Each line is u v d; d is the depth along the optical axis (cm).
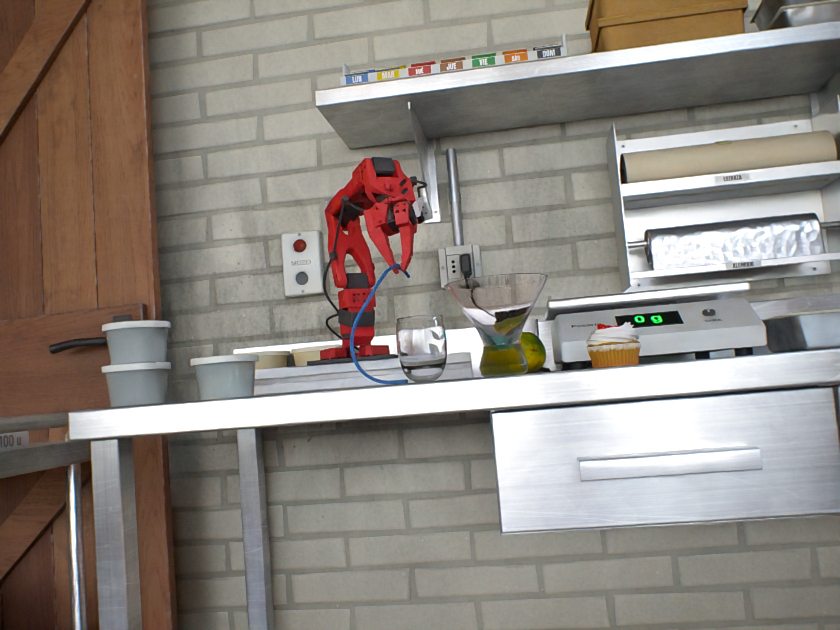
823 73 136.7
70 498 130.1
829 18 127.1
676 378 88.5
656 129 150.8
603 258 150.0
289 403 94.7
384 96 131.7
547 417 92.3
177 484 158.5
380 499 152.6
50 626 145.9
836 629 138.9
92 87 151.4
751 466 85.4
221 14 165.5
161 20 167.4
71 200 151.0
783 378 86.8
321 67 161.6
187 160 164.2
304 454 155.2
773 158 134.7
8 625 148.6
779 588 140.6
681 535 143.9
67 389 146.2
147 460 142.3
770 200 146.0
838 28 121.9
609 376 89.6
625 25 130.8
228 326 159.8
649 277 148.0
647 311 113.0
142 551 141.4
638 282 148.2
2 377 150.6
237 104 163.5
